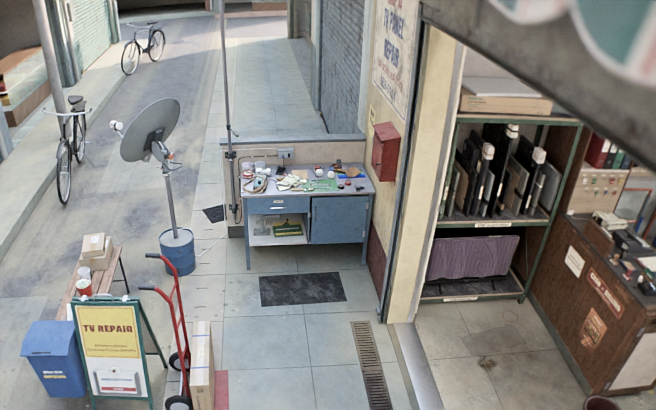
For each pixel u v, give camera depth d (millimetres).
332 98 6457
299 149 4316
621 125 1084
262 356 3636
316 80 7443
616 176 3203
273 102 8075
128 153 3770
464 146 3463
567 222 3355
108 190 5786
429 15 2351
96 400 3334
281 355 3638
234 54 10920
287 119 7419
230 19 14856
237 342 3757
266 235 4402
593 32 528
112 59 10655
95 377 3020
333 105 6422
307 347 3693
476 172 3275
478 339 3673
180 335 3833
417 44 2561
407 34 2890
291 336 3790
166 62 10612
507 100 2930
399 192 3148
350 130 5372
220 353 3672
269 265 4512
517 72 1567
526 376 3349
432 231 3324
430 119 2824
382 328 3821
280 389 3385
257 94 8447
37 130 7228
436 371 3446
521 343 3611
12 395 3362
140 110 8039
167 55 11166
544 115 2977
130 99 8562
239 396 3347
